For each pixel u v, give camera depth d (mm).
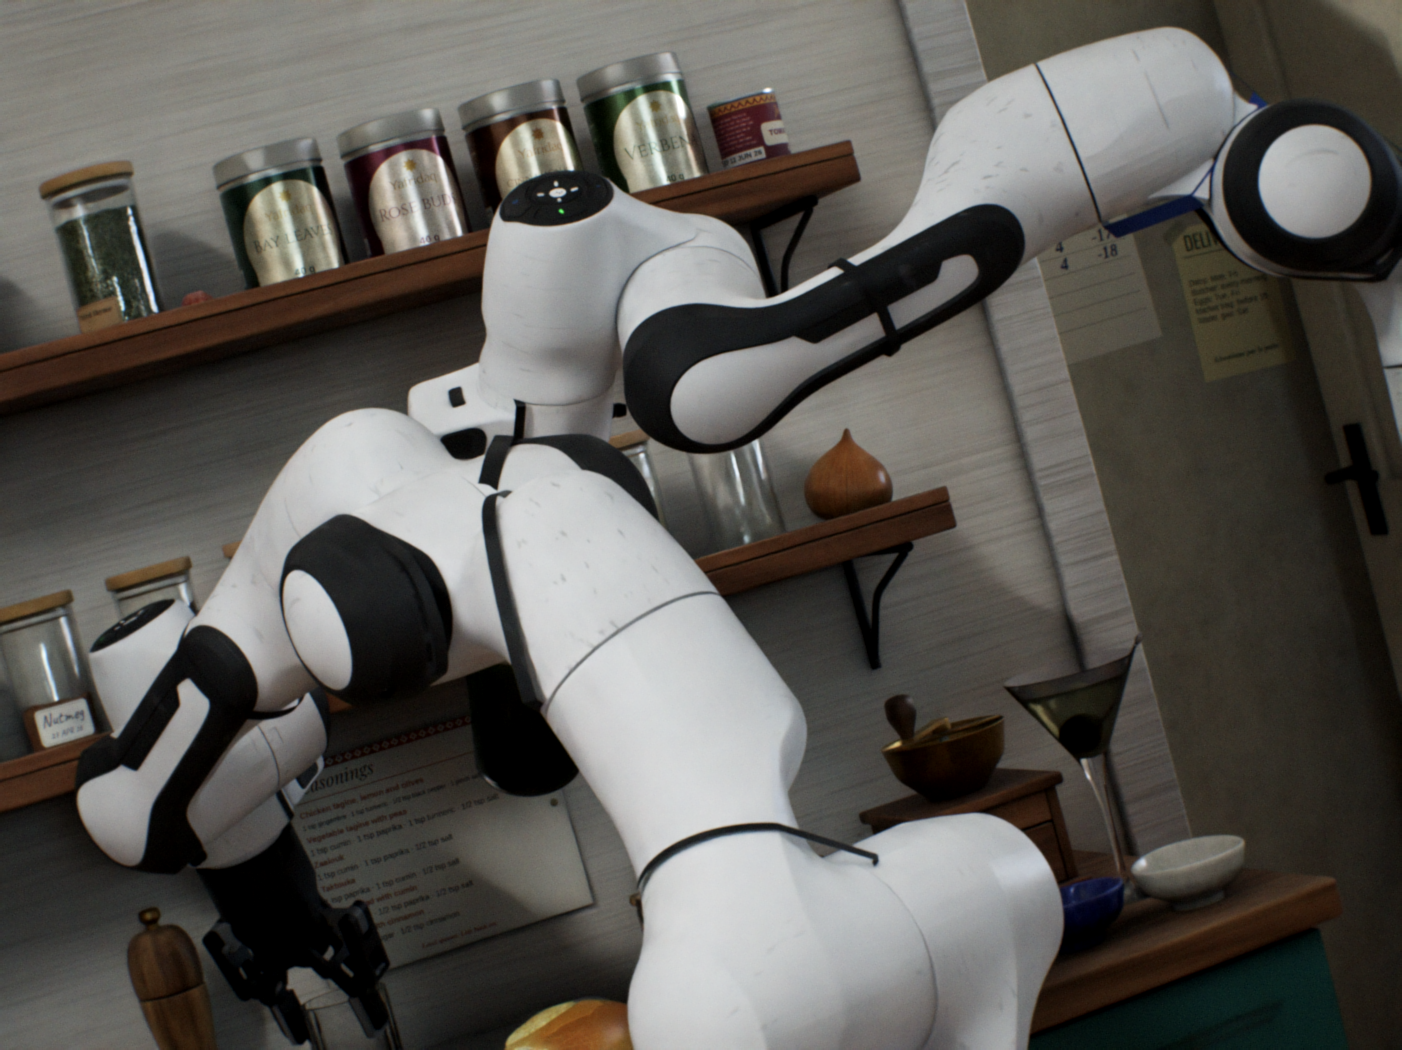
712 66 2421
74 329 2243
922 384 2468
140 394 2257
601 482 1512
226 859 2003
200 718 1763
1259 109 1823
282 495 1669
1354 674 3981
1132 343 3895
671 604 1464
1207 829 3897
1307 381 3979
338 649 1537
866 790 2434
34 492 2227
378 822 2296
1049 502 2485
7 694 2213
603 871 2358
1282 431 3963
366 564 1527
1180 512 3906
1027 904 1453
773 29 2441
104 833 1869
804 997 1349
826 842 1409
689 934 1366
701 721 1434
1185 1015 2036
